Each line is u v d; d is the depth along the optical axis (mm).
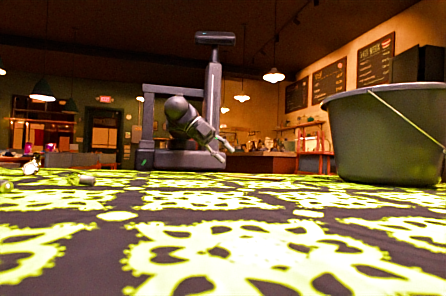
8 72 6899
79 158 2829
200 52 5245
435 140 572
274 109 7025
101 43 4988
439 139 598
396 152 607
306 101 5705
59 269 119
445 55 3013
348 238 186
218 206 292
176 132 967
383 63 3801
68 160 2482
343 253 155
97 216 222
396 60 3267
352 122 666
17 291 100
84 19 4114
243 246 161
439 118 588
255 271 126
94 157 3183
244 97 4142
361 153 655
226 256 144
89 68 6502
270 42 4662
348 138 682
